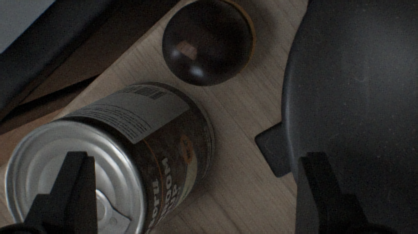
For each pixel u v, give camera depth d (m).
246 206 0.460
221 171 0.460
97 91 0.474
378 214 0.223
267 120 0.444
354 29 0.214
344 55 0.217
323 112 0.222
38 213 0.190
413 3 0.208
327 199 0.180
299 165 0.209
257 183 0.455
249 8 0.432
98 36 0.545
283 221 0.455
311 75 0.222
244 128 0.449
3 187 0.513
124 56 0.464
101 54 0.610
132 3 0.530
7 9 0.424
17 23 0.460
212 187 0.464
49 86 0.575
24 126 1.519
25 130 1.520
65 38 0.496
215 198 0.466
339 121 0.221
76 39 0.501
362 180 0.222
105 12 0.492
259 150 0.450
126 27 0.587
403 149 0.215
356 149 0.221
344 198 0.181
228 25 0.376
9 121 0.586
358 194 0.224
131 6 0.536
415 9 0.208
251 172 0.454
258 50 0.436
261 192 0.455
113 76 0.469
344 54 0.217
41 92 0.574
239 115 0.449
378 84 0.214
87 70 0.627
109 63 0.670
